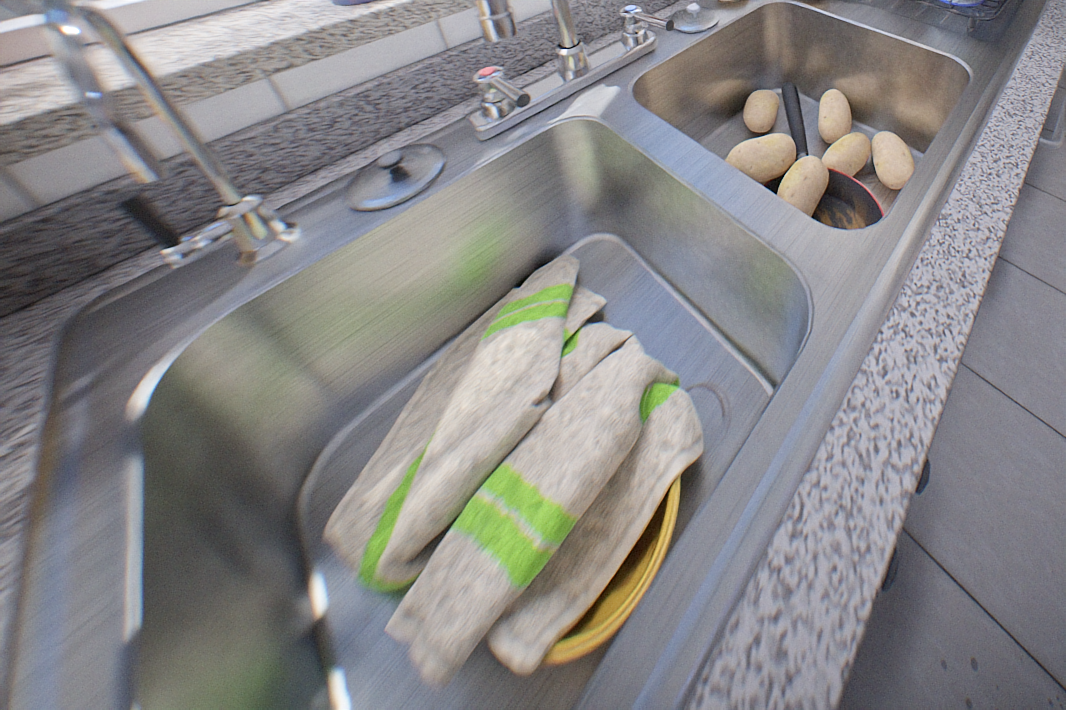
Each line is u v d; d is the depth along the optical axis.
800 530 0.252
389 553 0.340
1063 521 0.869
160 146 0.407
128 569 0.242
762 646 0.219
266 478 0.375
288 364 0.396
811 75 0.861
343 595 0.352
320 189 0.461
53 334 0.346
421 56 0.552
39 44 0.412
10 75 0.393
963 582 0.805
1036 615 0.773
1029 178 1.603
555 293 0.517
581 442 0.373
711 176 0.473
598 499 0.372
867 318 0.346
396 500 0.383
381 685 0.317
